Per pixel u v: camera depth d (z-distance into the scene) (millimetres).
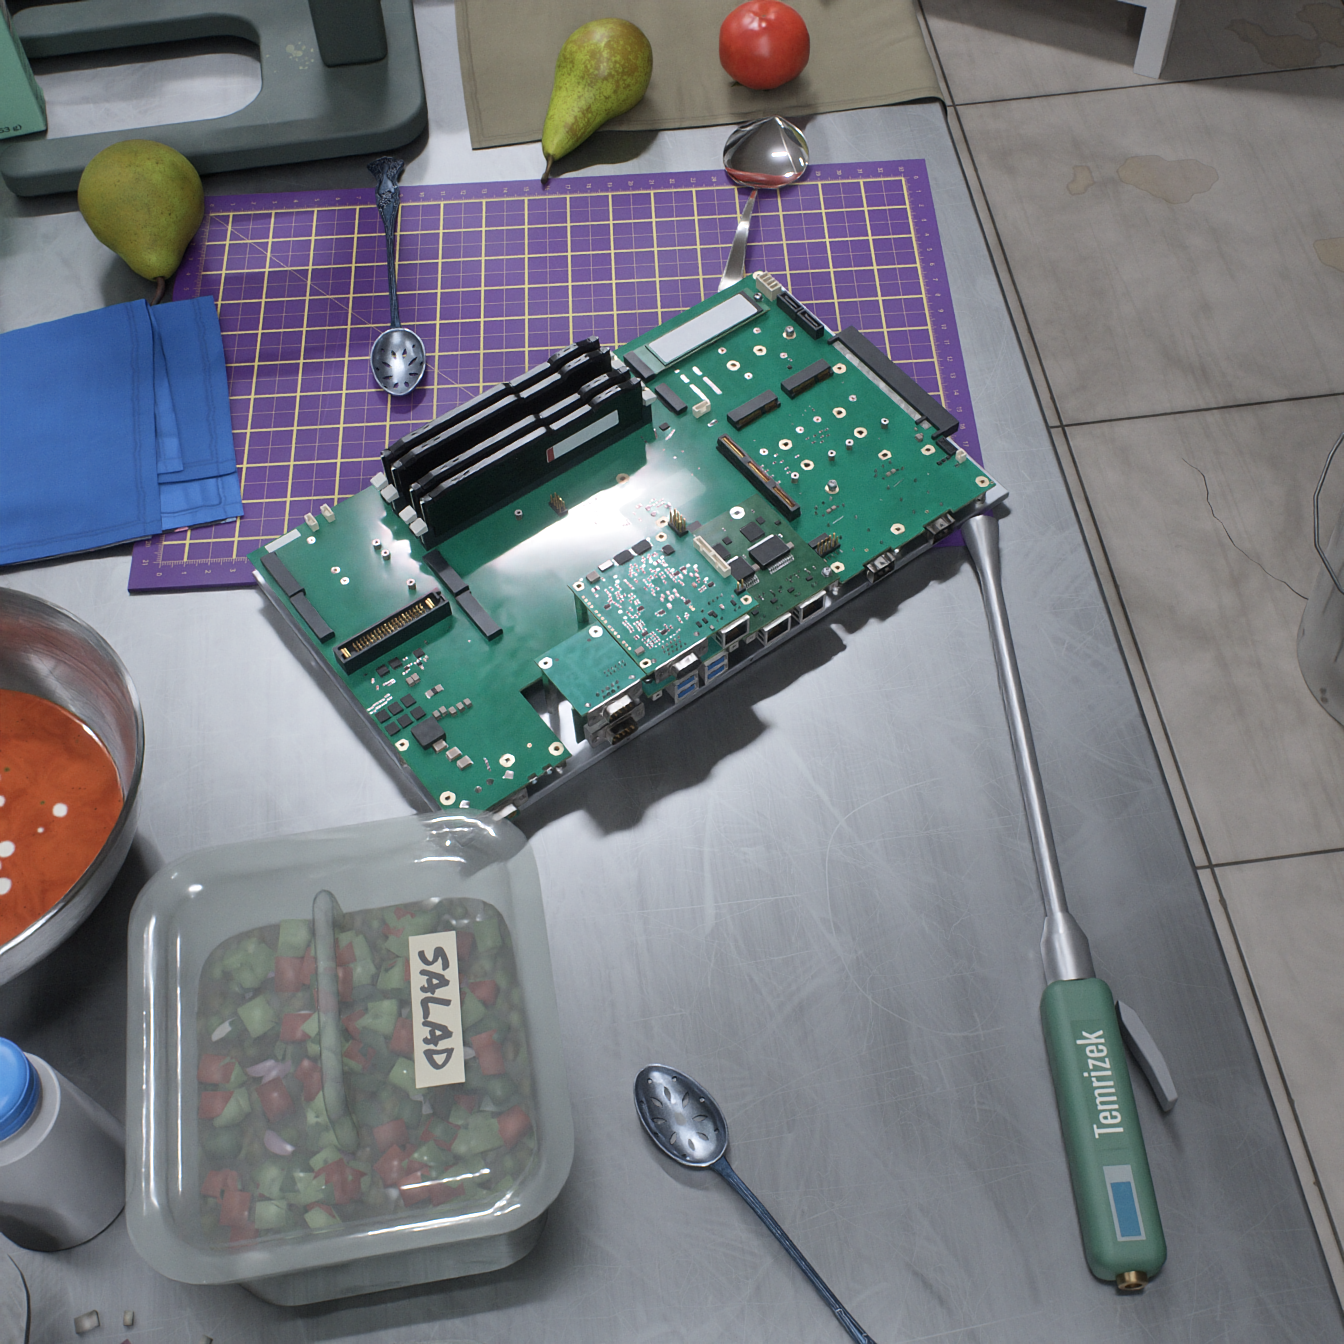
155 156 1024
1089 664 892
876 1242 734
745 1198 735
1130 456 2119
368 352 1020
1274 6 2593
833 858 834
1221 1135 756
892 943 809
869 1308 719
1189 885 822
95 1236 743
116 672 806
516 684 866
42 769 835
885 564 903
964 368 1002
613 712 827
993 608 895
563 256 1060
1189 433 2137
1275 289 2269
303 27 1159
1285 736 1896
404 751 847
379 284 1051
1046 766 859
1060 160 2416
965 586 921
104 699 837
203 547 942
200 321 1029
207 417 988
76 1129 703
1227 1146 753
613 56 1088
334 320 1035
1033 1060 776
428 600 884
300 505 957
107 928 822
